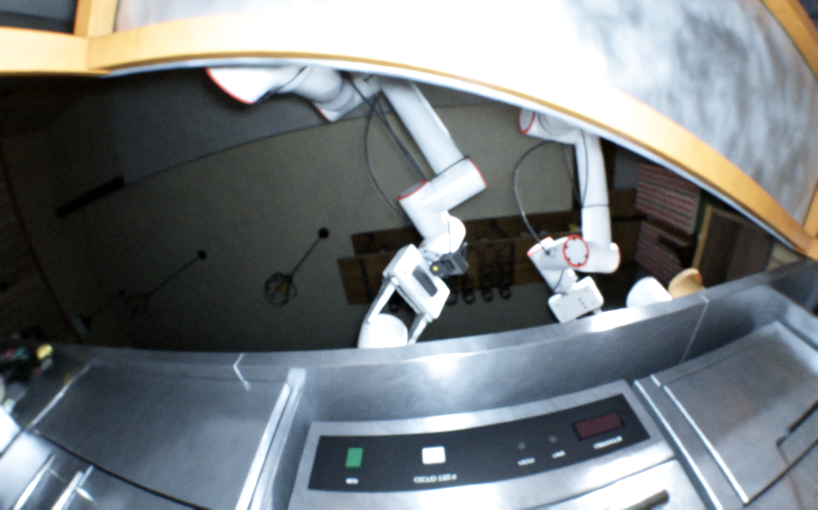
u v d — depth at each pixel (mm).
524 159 2062
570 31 168
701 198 1122
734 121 185
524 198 2195
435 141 604
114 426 274
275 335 2746
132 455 237
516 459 272
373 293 1948
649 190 1495
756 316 378
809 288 363
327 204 2191
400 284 549
